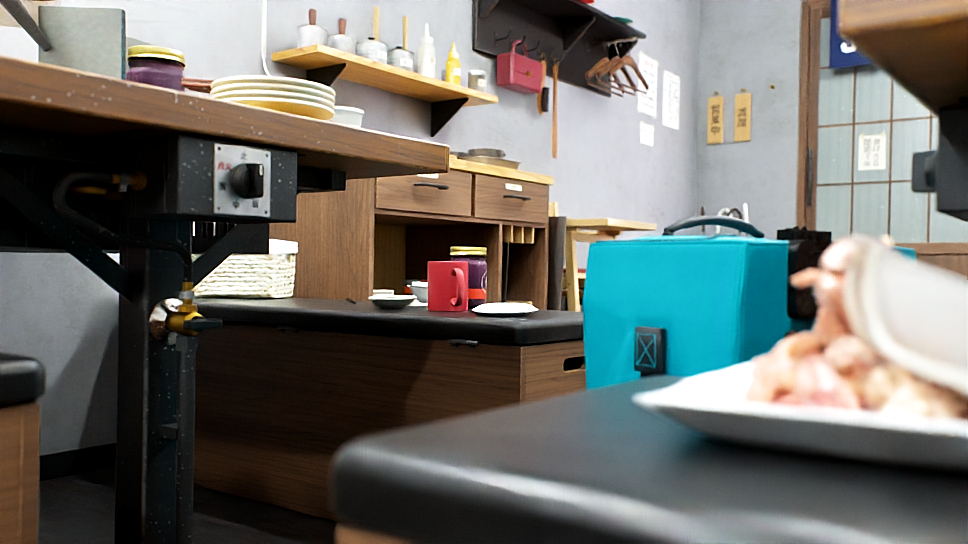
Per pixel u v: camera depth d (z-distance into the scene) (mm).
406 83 2819
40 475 2019
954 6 486
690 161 5041
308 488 1754
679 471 373
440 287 1654
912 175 820
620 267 986
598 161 4150
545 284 2995
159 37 2246
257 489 1849
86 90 843
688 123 5007
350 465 420
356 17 2820
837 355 441
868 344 462
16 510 786
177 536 1062
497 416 507
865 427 366
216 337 1937
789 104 4795
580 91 3999
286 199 1061
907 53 567
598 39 4089
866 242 409
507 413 519
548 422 483
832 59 4596
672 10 4799
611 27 3911
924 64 596
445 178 2529
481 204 2675
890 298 403
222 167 982
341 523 1697
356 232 2313
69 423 2071
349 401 1685
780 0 4829
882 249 398
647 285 949
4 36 1940
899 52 564
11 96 787
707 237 915
